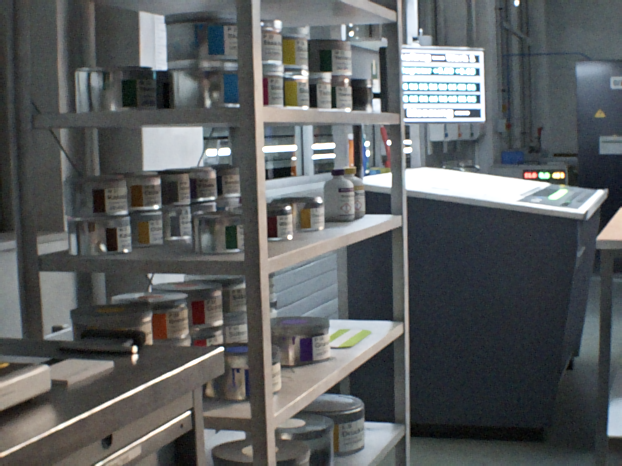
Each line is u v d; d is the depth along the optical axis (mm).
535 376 3799
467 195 3821
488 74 8716
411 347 3900
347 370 2231
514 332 3799
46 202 2906
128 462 1383
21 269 1862
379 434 2646
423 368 3898
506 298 3791
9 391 1201
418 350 3895
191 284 2272
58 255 1895
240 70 1724
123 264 1824
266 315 1767
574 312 4995
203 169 2258
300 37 2080
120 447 1363
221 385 1933
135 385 1355
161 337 2053
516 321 3792
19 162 1844
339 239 2166
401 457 2756
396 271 2699
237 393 1928
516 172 8318
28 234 1857
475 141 8516
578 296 4981
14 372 1237
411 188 3850
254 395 1788
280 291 4531
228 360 1920
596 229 4923
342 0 2172
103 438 1318
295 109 1906
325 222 2496
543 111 14443
